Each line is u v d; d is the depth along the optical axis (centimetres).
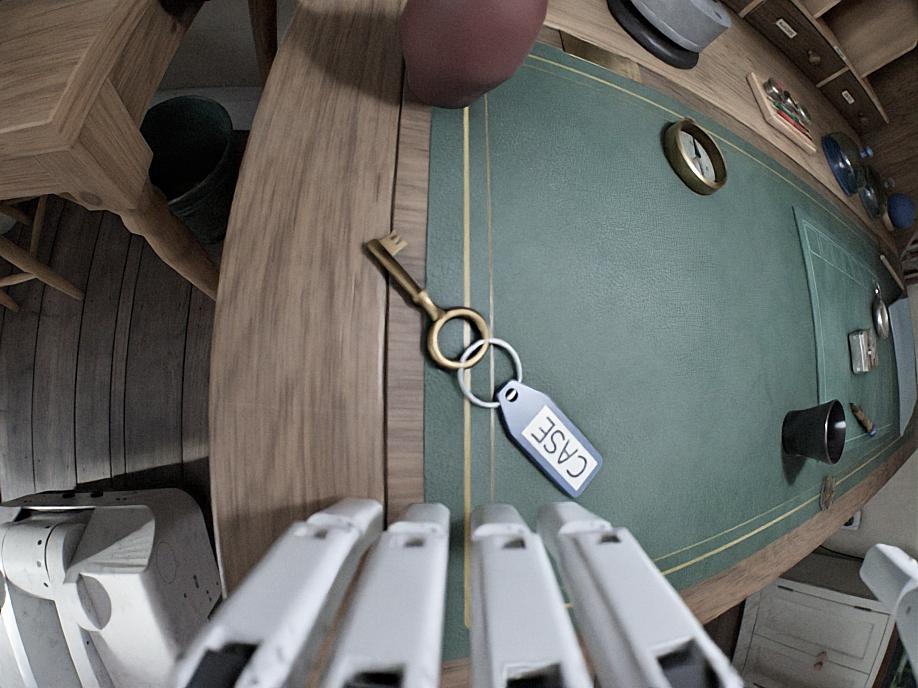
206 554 57.5
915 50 27.2
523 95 16.8
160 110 54.4
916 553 66.9
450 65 11.8
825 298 24.2
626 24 20.5
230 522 10.8
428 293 13.5
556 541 8.5
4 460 51.9
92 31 10.1
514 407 14.0
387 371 13.2
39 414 58.4
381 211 13.8
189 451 71.6
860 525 94.9
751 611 110.1
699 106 22.2
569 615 13.9
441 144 15.0
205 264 43.4
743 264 20.4
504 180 15.6
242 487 11.1
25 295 59.8
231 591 10.3
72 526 36.7
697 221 19.4
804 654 80.0
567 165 16.8
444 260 14.3
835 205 30.0
